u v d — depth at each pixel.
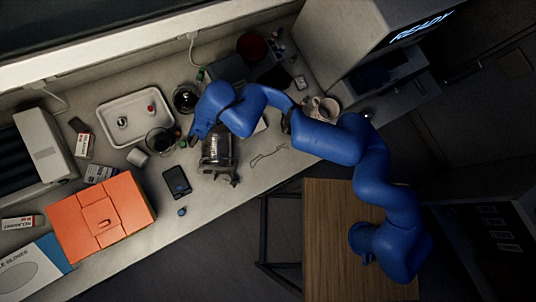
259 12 1.101
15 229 0.809
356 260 1.079
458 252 1.893
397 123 2.340
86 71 0.907
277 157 1.070
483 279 1.892
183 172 0.977
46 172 0.792
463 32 1.218
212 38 1.093
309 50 1.133
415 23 0.832
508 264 1.710
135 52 0.949
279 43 1.185
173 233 0.927
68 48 0.351
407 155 2.293
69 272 0.805
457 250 1.894
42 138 0.809
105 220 0.697
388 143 2.275
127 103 0.980
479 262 1.898
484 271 1.895
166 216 0.933
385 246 0.731
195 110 0.758
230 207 0.988
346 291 1.043
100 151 0.929
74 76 0.901
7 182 0.808
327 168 2.099
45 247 0.778
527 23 1.025
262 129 1.046
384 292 1.077
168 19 0.391
